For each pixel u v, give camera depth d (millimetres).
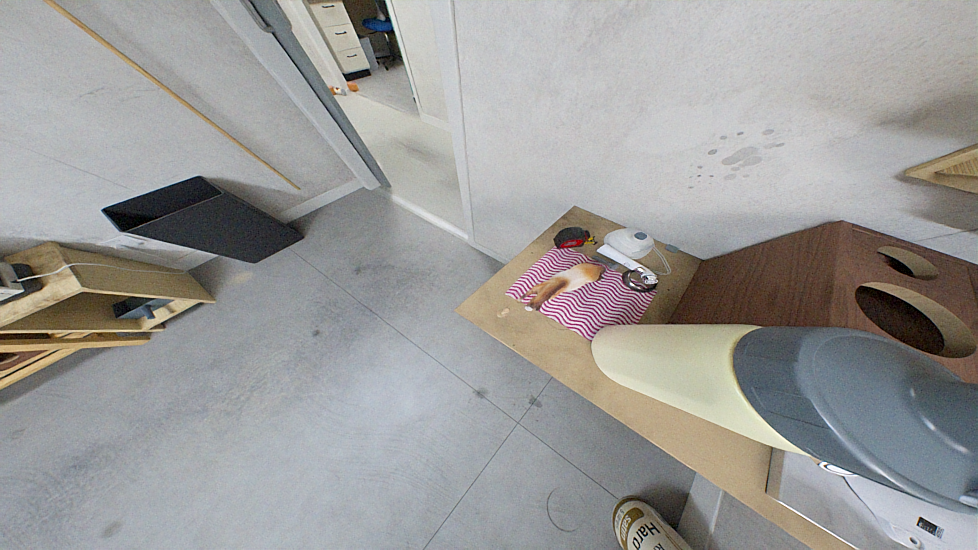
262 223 1108
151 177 889
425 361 1004
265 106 972
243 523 723
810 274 262
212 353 993
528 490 787
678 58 259
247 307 1112
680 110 297
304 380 948
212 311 1095
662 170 374
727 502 712
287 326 1068
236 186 1104
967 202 232
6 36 557
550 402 933
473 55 389
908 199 252
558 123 407
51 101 651
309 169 1287
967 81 182
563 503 772
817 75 218
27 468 776
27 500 735
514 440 861
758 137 277
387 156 1841
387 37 2649
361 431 861
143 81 729
